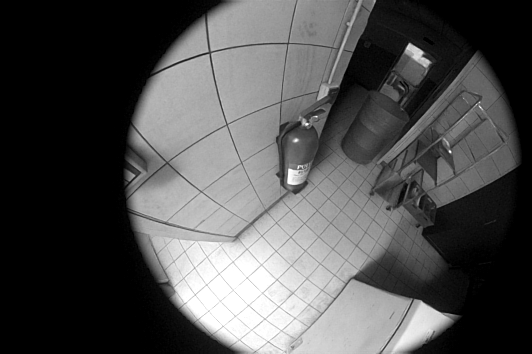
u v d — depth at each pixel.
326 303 0.893
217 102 0.226
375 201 1.635
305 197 1.408
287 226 1.202
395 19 1.745
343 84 3.407
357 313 0.594
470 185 1.090
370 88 3.675
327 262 1.120
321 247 1.185
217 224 0.580
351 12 0.234
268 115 0.404
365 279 1.100
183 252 0.707
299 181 0.658
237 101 0.271
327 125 2.120
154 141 0.136
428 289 1.120
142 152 0.117
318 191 1.486
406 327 0.292
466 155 1.001
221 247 0.895
